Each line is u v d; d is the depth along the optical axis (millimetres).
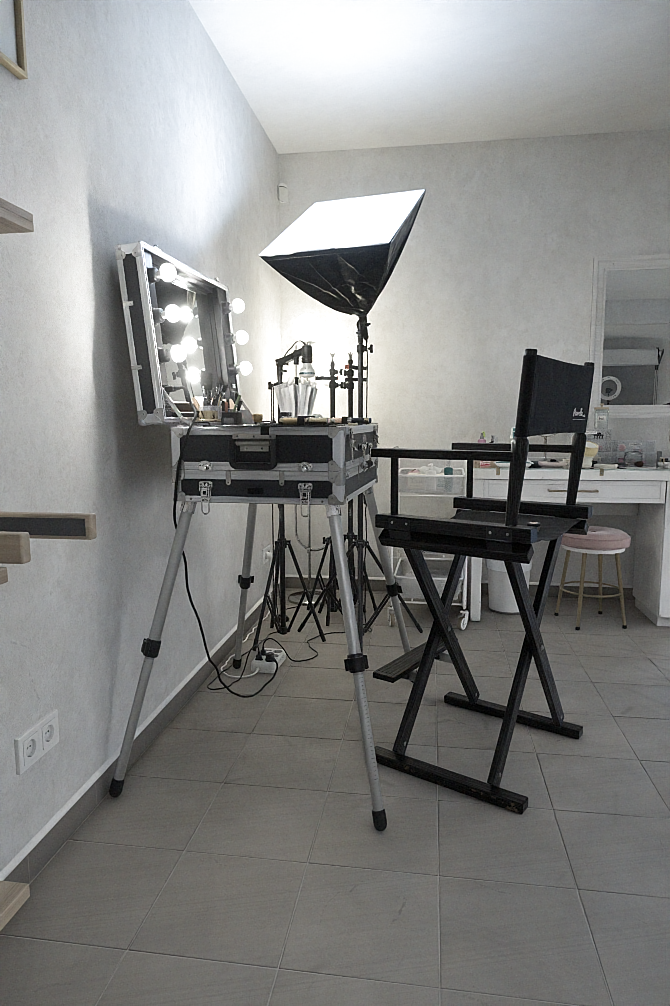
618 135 3451
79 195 1653
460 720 2256
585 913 1376
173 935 1321
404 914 1374
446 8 2403
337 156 3673
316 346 3825
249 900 1416
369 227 2443
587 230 3531
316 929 1335
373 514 2345
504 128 3401
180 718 2280
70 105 1606
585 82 2938
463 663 2206
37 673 1506
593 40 2611
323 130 3416
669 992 1185
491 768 1789
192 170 2415
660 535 3198
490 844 1598
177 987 1200
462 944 1296
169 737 2143
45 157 1507
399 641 3056
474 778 1892
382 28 2525
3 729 1389
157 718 2153
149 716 2111
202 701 2417
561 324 3611
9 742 1409
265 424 1735
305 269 2502
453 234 3635
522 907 1393
